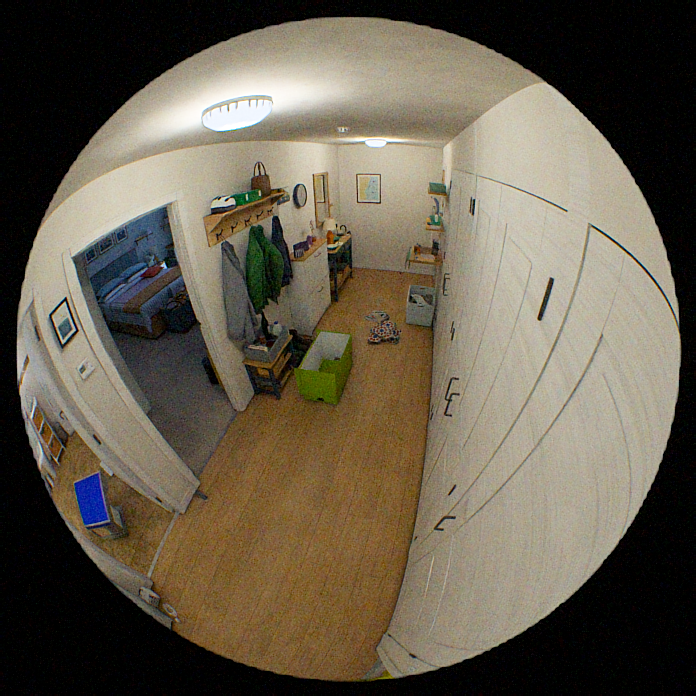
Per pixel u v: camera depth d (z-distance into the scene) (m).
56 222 0.487
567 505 0.238
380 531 1.689
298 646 0.895
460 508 0.768
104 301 3.590
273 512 1.811
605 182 0.166
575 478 0.245
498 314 0.774
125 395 1.236
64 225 0.579
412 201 4.230
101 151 0.344
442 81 0.455
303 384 2.596
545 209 0.413
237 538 1.611
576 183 0.258
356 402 2.675
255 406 2.654
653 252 0.098
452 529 0.774
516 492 0.421
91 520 1.015
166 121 0.506
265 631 0.985
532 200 0.476
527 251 0.549
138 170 0.969
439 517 1.013
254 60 0.273
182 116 0.537
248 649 0.749
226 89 0.432
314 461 2.178
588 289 0.284
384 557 1.526
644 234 0.110
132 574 0.859
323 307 3.824
